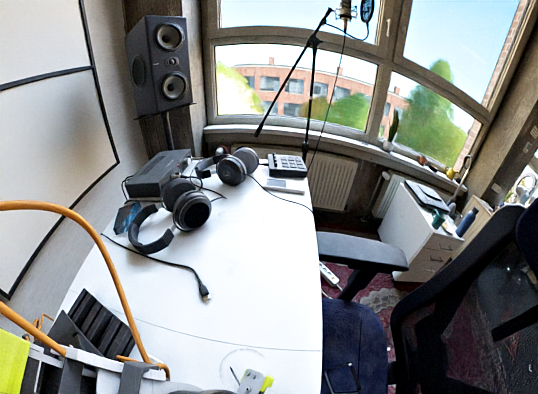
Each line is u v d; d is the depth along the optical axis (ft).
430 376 0.895
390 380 1.539
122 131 2.997
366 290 4.024
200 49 2.730
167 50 1.489
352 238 1.612
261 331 0.991
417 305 1.317
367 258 1.461
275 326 1.009
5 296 0.893
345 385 1.341
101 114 2.090
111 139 2.546
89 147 2.106
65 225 2.109
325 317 1.854
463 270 0.863
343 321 1.806
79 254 2.501
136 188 1.722
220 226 1.516
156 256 1.317
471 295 0.767
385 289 4.002
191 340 0.943
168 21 1.151
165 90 1.960
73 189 2.010
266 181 1.895
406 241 3.532
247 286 1.176
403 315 1.518
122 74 2.236
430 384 0.849
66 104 1.319
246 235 1.453
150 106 2.076
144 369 0.293
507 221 0.499
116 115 2.634
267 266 1.273
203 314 1.050
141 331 0.946
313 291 1.149
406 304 1.502
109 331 0.795
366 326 1.746
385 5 1.184
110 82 2.063
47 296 1.726
